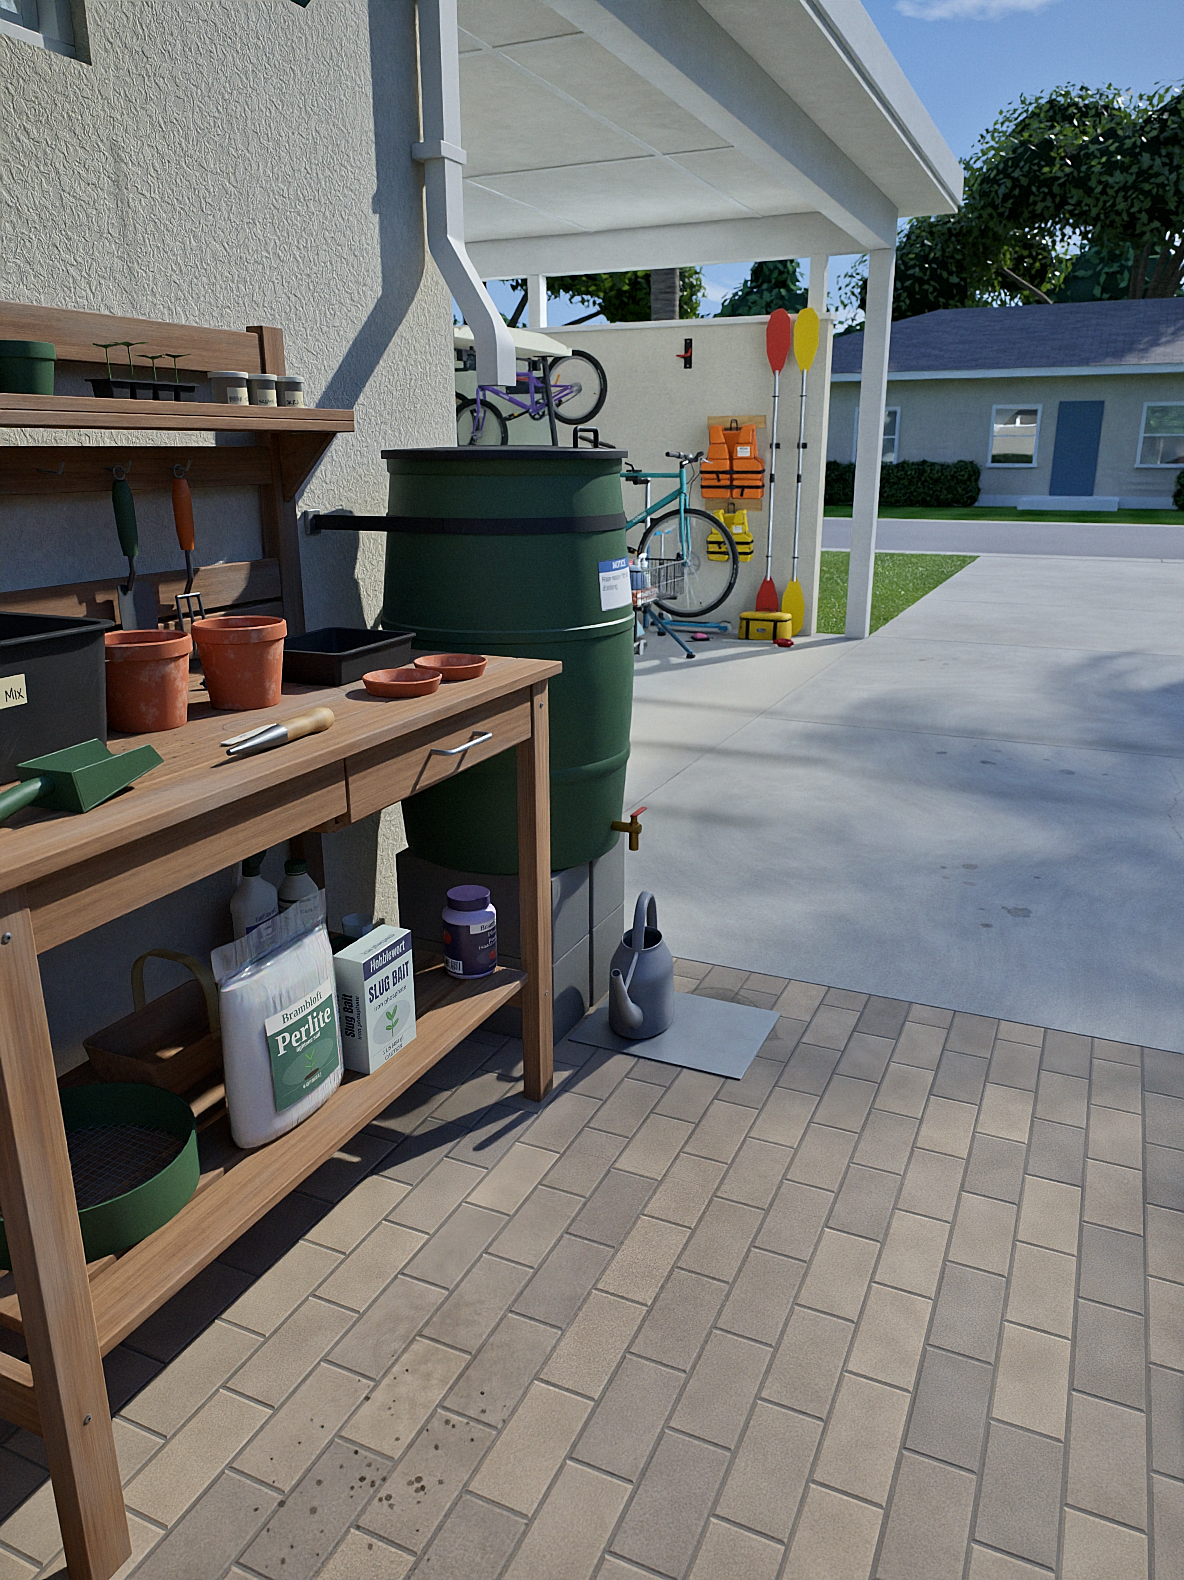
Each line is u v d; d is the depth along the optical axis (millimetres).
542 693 2079
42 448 1699
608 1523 1396
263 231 2123
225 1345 1676
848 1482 1451
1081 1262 1841
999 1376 1616
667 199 6914
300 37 2150
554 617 2242
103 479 1807
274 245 2154
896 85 5239
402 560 2292
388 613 2367
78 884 1169
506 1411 1559
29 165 1671
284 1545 1369
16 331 1636
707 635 8059
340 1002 1838
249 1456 1491
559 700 2291
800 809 4161
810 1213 1961
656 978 2507
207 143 1974
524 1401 1576
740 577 8140
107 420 1619
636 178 6376
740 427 7834
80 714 1404
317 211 2252
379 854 2728
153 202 1884
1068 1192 2015
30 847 1118
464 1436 1520
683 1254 1862
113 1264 1425
